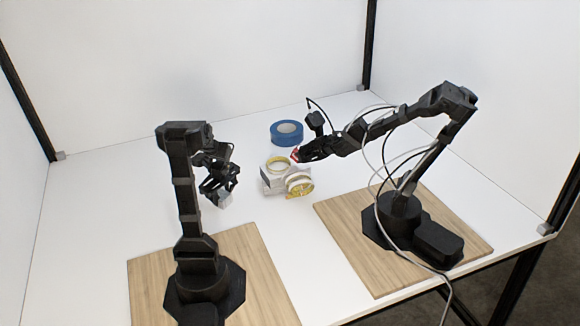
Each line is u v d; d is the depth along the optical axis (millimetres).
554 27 988
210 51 1553
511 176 1236
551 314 1804
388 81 1746
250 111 1769
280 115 1750
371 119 1685
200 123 825
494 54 1179
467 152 1393
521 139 1165
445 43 1358
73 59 1386
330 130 1628
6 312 916
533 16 1033
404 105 943
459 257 1032
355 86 1912
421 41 1472
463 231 1117
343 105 1799
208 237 900
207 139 872
